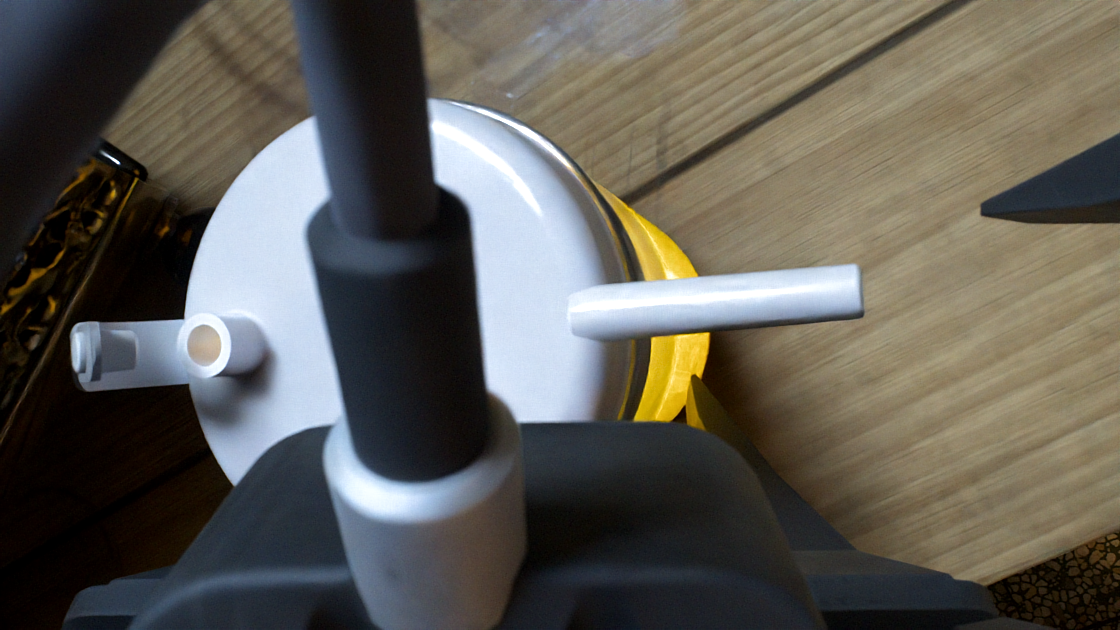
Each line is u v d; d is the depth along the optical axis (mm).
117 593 142
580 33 248
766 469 183
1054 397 212
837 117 227
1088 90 210
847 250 226
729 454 79
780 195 231
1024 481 213
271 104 278
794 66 231
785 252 231
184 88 288
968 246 218
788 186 231
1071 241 211
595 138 247
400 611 55
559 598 58
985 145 217
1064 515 211
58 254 215
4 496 246
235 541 62
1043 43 213
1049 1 213
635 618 58
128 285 294
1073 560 940
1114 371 208
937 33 220
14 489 308
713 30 237
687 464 73
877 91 224
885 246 223
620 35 245
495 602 57
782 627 58
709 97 237
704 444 78
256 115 280
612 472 72
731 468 75
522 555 58
